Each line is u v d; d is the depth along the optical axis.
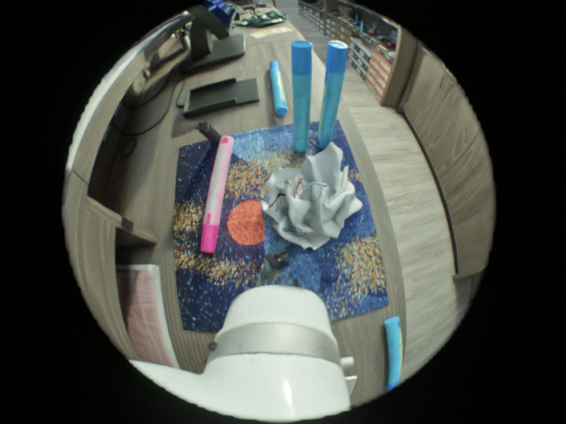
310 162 0.291
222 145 0.324
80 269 0.099
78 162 0.114
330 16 1.592
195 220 0.306
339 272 0.267
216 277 0.275
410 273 1.051
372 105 1.535
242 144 0.351
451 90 0.656
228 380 0.055
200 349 0.236
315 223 0.254
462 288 0.916
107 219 0.183
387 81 1.262
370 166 0.321
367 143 1.391
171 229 0.307
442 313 0.891
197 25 0.348
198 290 0.269
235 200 0.314
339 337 0.234
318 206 0.244
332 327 0.241
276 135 0.352
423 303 0.961
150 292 0.255
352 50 1.604
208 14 0.246
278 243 0.287
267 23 0.572
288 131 0.354
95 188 0.315
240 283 0.271
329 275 0.267
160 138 0.381
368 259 0.269
